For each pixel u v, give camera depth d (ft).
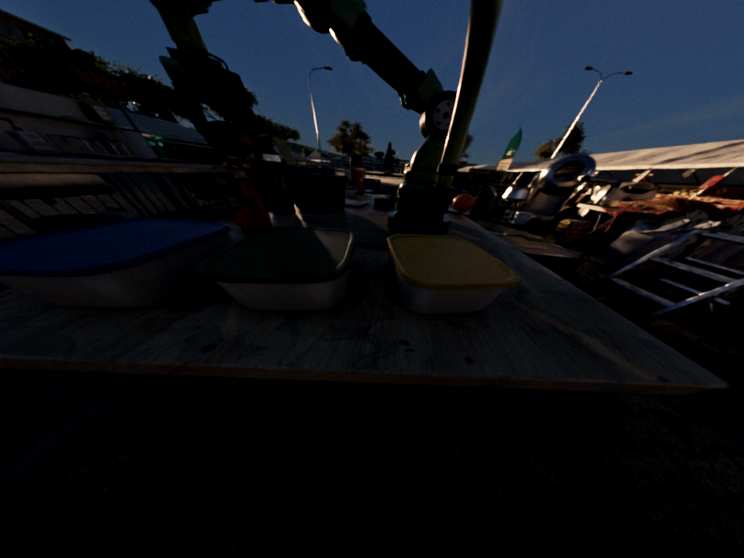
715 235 3.404
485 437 2.181
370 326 0.650
